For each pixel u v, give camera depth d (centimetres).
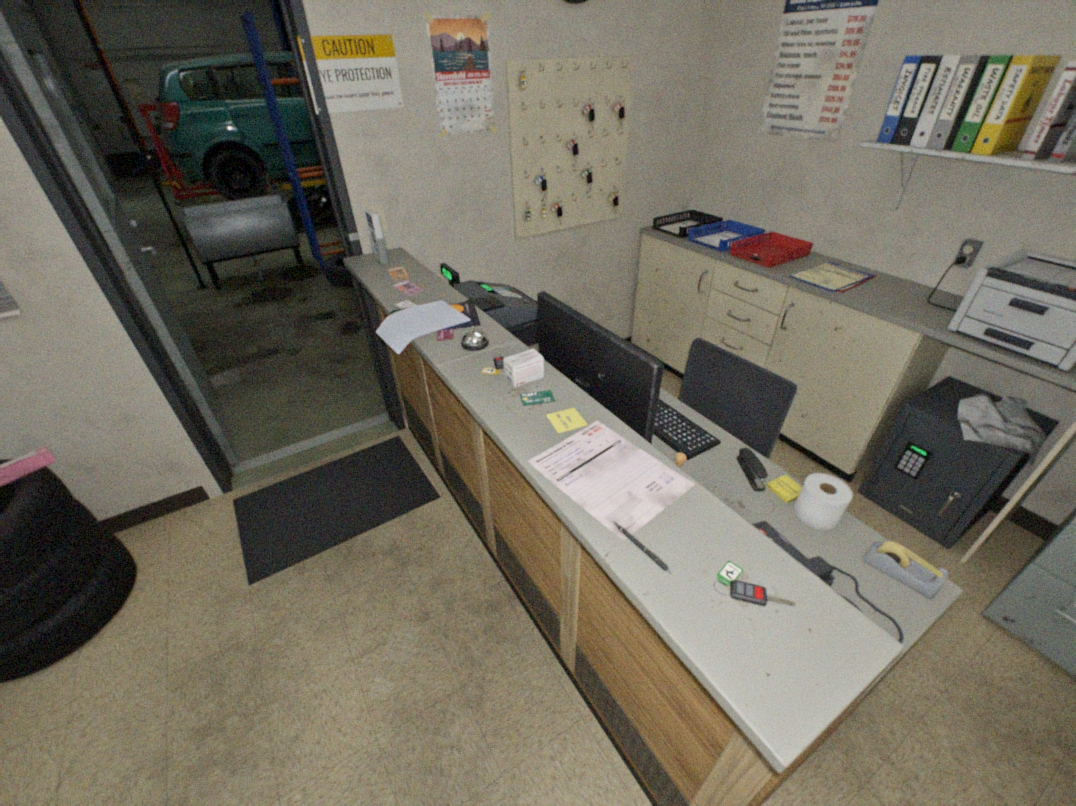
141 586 201.3
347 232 214.4
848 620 72.2
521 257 267.6
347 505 236.0
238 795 141.6
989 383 206.3
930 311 192.5
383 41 184.6
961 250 195.3
